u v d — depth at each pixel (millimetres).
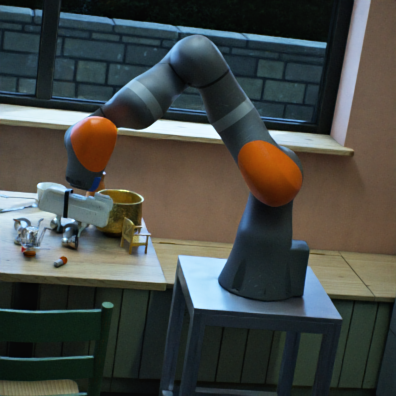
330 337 3105
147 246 3001
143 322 3654
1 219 3114
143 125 3005
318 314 3100
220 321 3046
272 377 3810
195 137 3884
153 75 3016
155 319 3658
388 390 3740
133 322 3647
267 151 3036
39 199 3282
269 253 3134
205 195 4015
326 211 4123
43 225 3114
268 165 3025
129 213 3065
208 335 3713
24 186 3882
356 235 4178
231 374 3777
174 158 3948
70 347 3636
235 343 3741
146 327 3662
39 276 2744
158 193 3980
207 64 2983
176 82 3075
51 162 3871
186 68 3009
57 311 2280
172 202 4001
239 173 4011
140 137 3900
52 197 2996
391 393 3712
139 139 3901
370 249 4208
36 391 2743
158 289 2814
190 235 4056
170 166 3955
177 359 3721
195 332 3044
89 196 3013
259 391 3605
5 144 3821
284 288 3170
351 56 4044
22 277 2737
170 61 3071
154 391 3772
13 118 3757
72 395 2387
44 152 3855
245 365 3776
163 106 3003
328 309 3149
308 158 4040
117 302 3614
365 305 3783
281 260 3155
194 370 3081
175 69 3056
